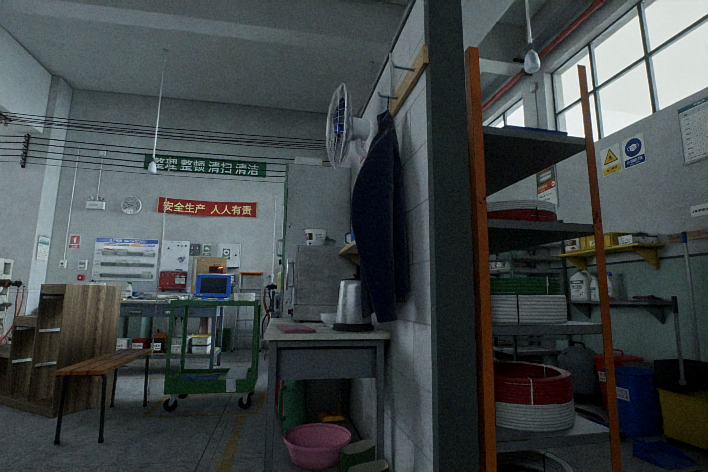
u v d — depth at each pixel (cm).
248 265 616.7
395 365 144.6
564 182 380.1
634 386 231.1
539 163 148.7
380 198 132.5
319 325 181.1
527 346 398.5
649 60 301.9
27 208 530.6
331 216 251.4
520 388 119.2
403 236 132.7
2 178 529.8
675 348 263.3
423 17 129.3
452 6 126.3
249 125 653.0
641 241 276.3
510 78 480.7
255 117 657.3
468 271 112.5
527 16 259.0
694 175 255.5
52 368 279.5
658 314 273.0
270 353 140.5
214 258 476.2
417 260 126.0
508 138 125.8
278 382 212.7
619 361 276.5
